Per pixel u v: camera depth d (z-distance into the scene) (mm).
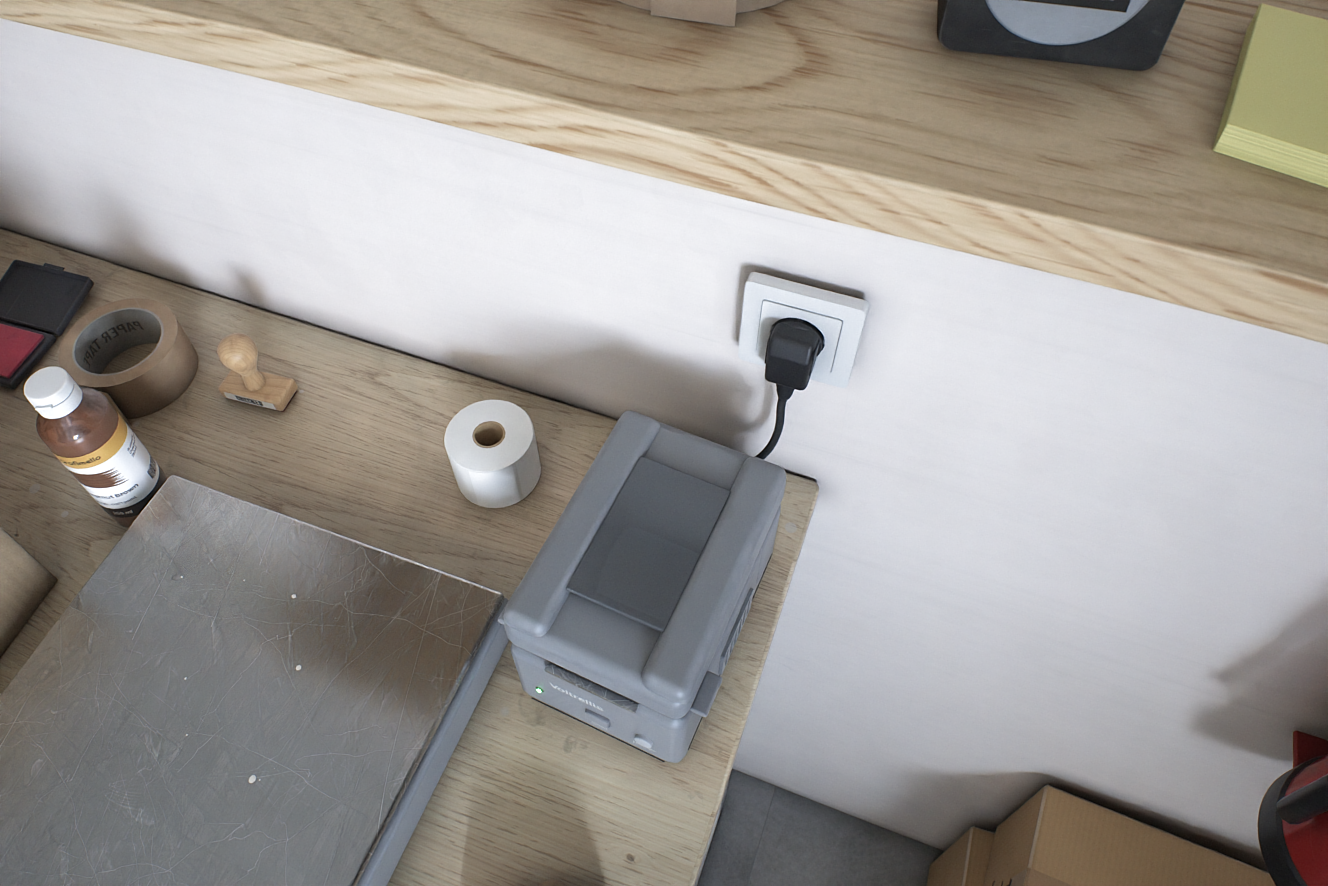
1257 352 547
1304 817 700
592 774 665
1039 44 307
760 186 299
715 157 296
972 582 844
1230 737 886
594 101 303
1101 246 270
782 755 1385
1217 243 262
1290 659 759
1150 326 561
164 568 697
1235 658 786
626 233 663
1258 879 1015
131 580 691
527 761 671
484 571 758
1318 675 761
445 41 324
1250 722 853
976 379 648
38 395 662
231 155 764
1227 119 280
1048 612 836
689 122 297
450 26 329
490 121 320
